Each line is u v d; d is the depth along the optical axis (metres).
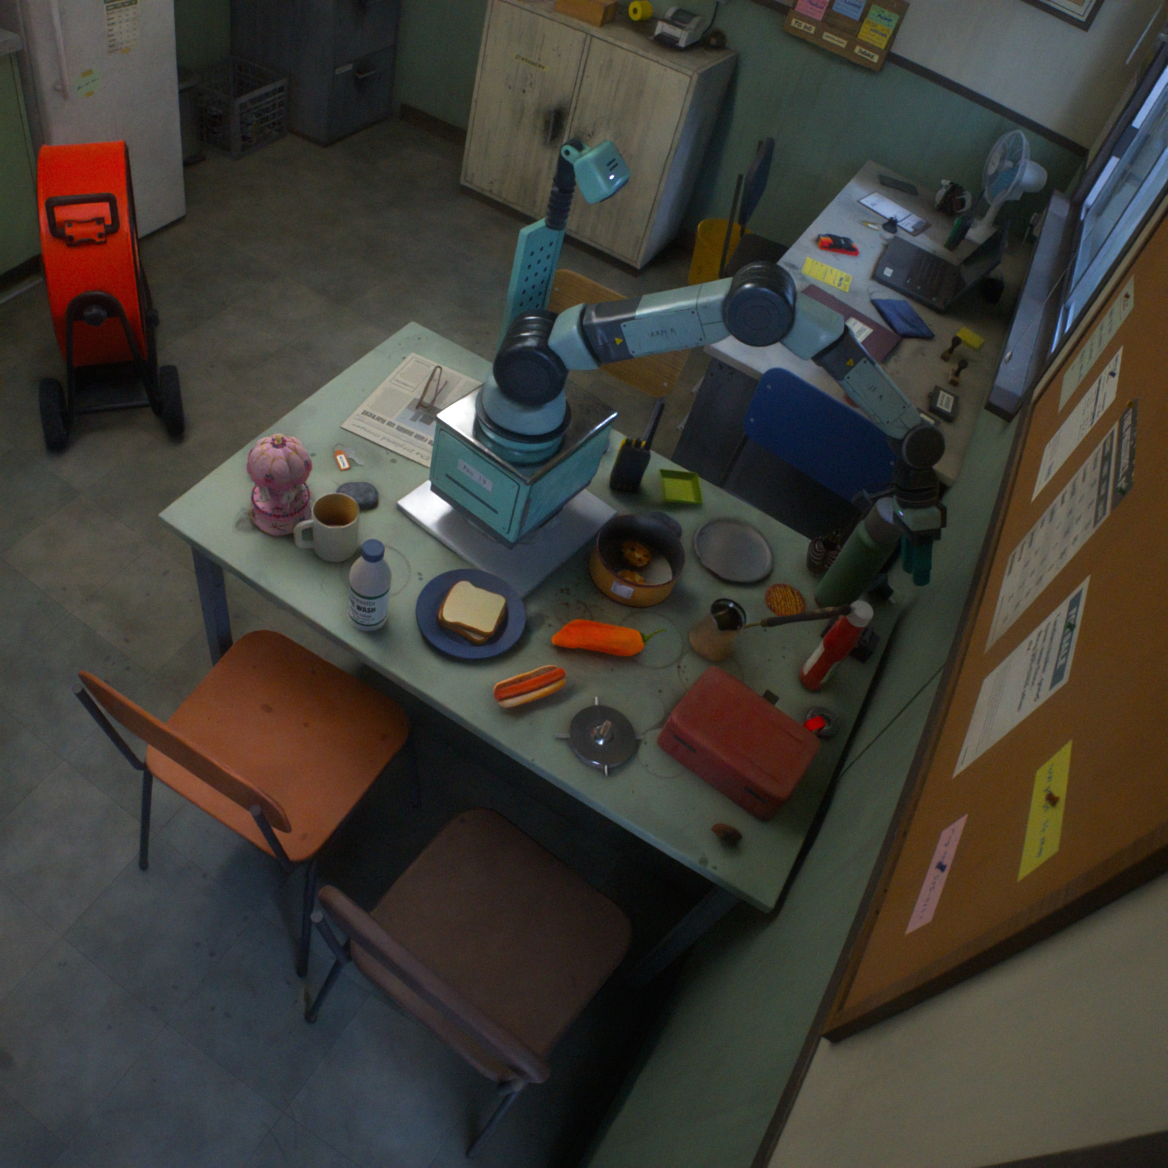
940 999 0.675
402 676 1.499
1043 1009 0.523
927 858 0.866
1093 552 0.880
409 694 2.321
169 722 1.658
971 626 1.195
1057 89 2.822
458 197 3.867
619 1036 1.894
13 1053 1.597
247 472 1.698
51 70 2.466
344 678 1.801
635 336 1.344
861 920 0.972
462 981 1.484
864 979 0.830
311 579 1.579
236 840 1.987
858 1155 0.633
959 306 2.705
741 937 1.554
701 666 1.639
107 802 1.967
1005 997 0.579
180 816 1.990
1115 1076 0.417
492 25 3.299
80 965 1.736
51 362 2.774
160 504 2.520
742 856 1.421
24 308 2.906
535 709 1.513
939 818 0.902
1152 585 0.694
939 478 2.164
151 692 2.162
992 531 1.434
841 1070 0.773
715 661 1.652
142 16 2.641
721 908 1.527
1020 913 0.596
